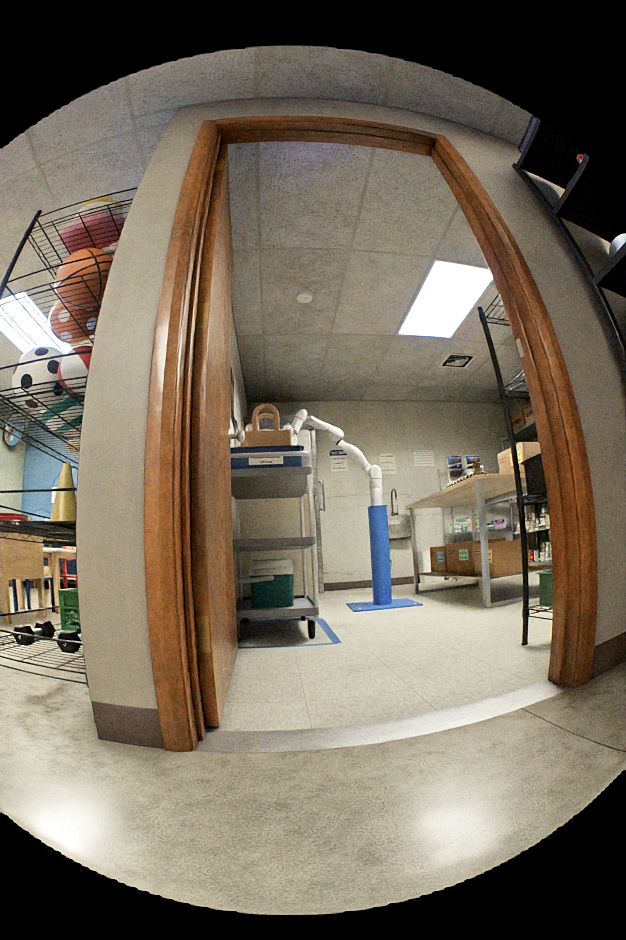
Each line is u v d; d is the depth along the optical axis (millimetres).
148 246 926
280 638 2024
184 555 829
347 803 477
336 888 230
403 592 3984
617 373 916
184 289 894
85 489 798
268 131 1141
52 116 764
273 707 993
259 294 3031
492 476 2456
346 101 1181
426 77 826
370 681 1180
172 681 718
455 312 3268
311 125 1117
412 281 2854
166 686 713
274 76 983
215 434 1199
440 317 3372
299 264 2671
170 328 859
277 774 601
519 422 4659
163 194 975
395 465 5257
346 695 1063
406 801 454
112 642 740
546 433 930
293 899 203
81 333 1377
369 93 1099
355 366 4408
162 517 780
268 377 4620
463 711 800
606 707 534
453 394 5216
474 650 1370
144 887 171
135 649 740
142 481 806
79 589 758
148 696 721
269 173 1774
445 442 5349
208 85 1005
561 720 582
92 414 830
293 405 5368
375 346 3954
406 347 3963
